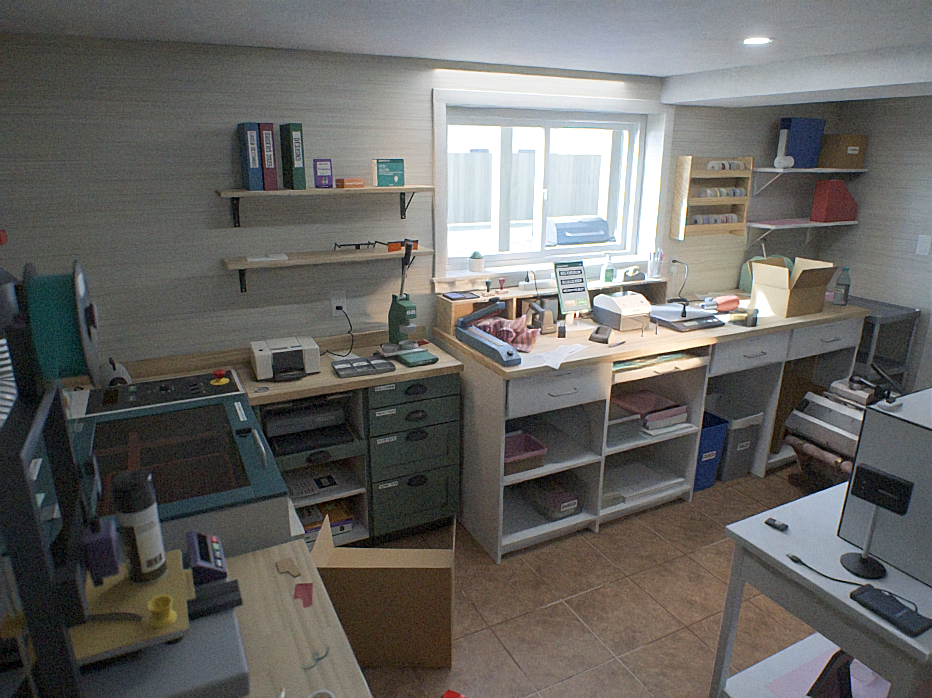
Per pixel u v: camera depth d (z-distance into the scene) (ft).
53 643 2.738
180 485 5.726
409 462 8.852
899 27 6.207
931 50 6.920
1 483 2.475
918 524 4.525
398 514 9.016
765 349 10.118
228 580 3.966
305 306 8.914
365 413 8.374
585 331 9.656
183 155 7.697
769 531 5.206
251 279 8.476
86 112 7.124
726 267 12.562
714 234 12.128
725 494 10.650
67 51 6.886
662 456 10.837
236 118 7.851
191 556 3.934
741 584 5.352
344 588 6.704
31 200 7.116
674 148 11.133
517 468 8.661
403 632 6.889
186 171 7.761
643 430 9.827
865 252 12.773
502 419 8.158
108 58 7.076
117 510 3.471
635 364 9.334
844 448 9.513
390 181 8.529
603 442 9.107
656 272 10.979
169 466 6.072
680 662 7.098
